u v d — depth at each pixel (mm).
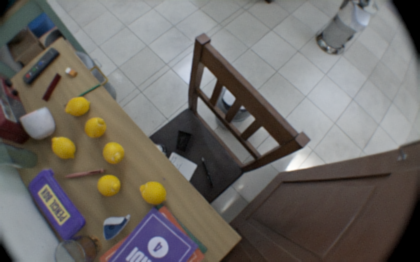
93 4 1753
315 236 504
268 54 1609
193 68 699
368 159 579
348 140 1417
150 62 1574
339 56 1623
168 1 1758
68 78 697
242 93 572
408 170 382
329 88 1533
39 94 679
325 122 1454
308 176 881
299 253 504
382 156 524
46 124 581
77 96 670
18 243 404
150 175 608
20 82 693
